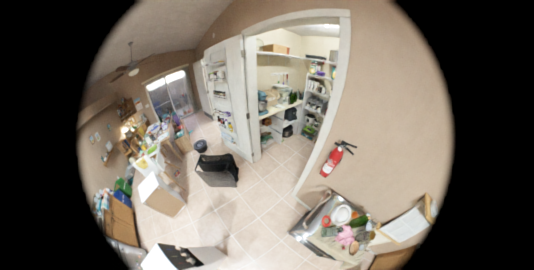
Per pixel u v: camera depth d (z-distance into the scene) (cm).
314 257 69.4
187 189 148.2
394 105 24.8
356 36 23.0
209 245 82.5
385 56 17.3
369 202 49.9
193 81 320.0
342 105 50.8
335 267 45.7
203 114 377.0
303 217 110.8
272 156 216.0
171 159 198.2
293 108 219.0
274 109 176.9
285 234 103.8
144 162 81.9
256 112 144.3
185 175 170.5
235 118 153.5
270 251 84.7
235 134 180.0
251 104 131.7
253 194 153.9
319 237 45.6
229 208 133.3
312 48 162.0
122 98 117.5
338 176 71.8
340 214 51.7
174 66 234.7
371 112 37.8
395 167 30.4
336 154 58.6
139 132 139.9
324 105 192.6
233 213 127.6
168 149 223.9
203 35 149.4
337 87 47.2
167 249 21.9
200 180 166.6
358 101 41.8
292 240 95.7
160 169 109.1
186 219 105.7
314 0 20.7
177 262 17.1
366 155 47.8
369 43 20.1
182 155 211.1
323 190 91.7
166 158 198.7
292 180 172.5
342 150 58.3
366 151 47.3
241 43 78.8
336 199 66.6
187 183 157.6
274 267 64.7
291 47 167.2
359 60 30.2
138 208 79.2
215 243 87.1
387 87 24.7
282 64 180.0
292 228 100.4
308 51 172.7
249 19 59.8
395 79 18.8
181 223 97.6
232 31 84.2
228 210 130.6
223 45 89.2
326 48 140.9
